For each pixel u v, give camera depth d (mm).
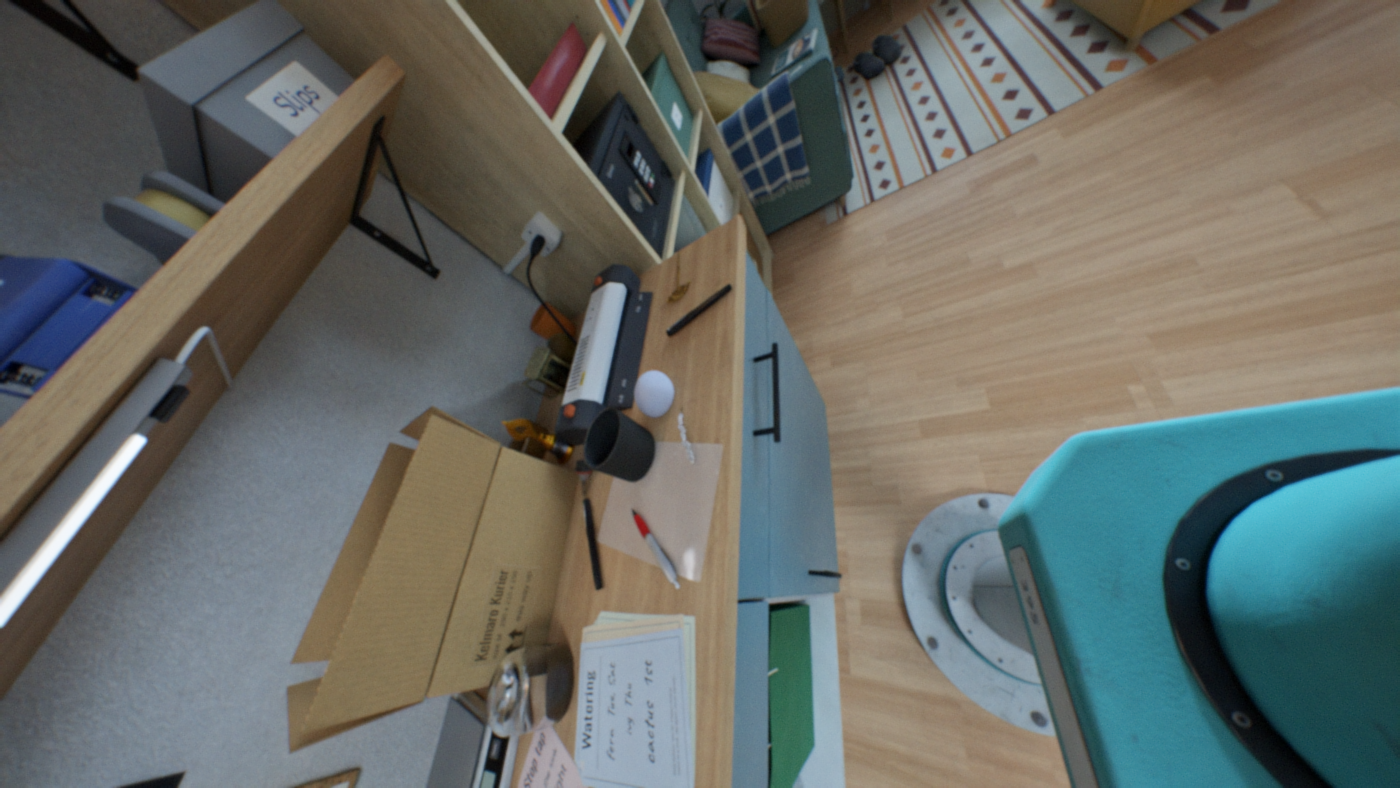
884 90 1649
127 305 220
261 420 426
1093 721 146
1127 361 762
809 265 1533
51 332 222
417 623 338
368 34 408
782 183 1413
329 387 490
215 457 389
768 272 1593
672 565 377
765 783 372
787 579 541
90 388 205
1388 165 614
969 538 740
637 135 785
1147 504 158
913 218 1280
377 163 499
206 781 348
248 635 390
